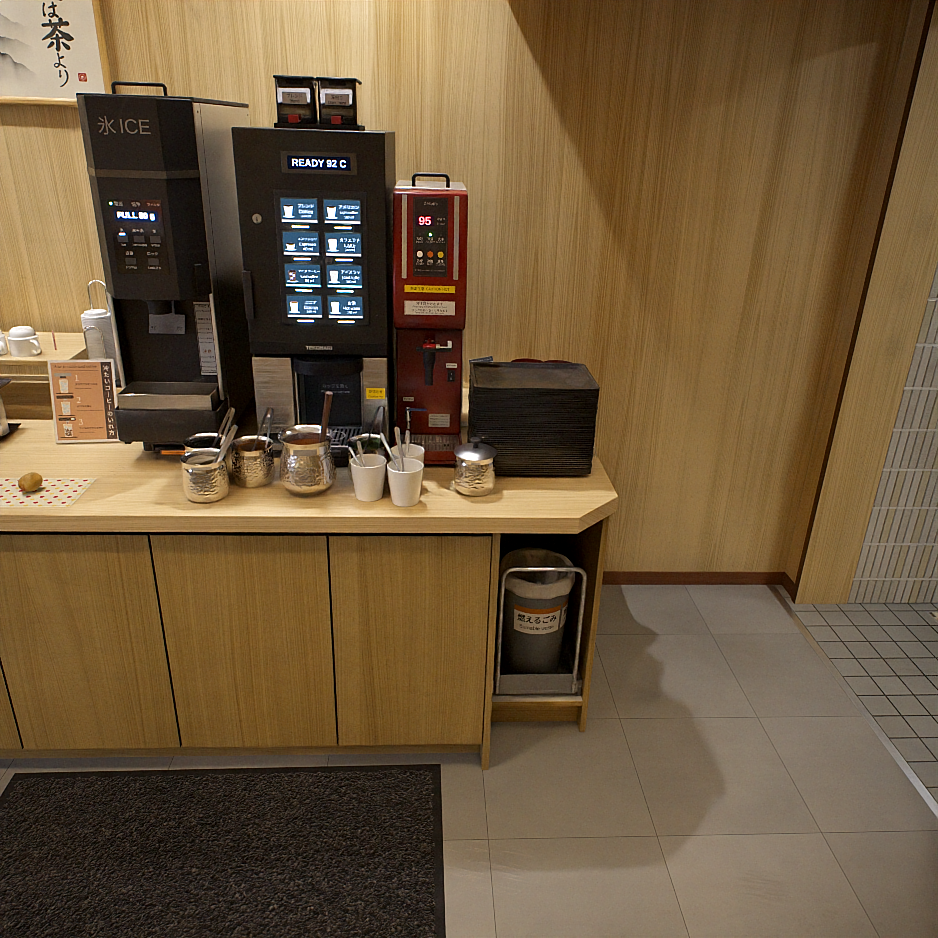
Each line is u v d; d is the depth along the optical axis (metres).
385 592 2.004
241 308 2.321
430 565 1.978
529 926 1.825
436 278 1.998
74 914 1.812
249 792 2.156
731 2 2.392
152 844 1.992
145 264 1.886
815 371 2.891
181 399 2.051
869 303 2.643
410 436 2.236
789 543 3.186
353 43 2.385
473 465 1.962
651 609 3.059
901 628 2.994
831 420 2.878
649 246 2.676
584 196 2.599
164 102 1.765
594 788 2.215
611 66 2.446
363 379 2.093
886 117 2.559
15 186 2.499
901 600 3.149
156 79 2.397
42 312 2.663
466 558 1.975
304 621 2.027
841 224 2.679
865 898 1.921
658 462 3.009
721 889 1.931
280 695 2.119
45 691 2.075
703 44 2.434
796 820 2.134
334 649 2.067
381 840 2.027
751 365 2.869
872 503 2.958
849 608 3.110
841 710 2.552
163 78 2.397
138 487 1.989
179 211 1.866
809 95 2.509
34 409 2.487
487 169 2.550
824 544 3.021
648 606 3.078
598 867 1.978
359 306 2.002
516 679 2.345
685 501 3.084
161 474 2.065
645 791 2.211
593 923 1.837
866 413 2.806
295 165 1.867
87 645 2.023
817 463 2.978
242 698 2.117
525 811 2.133
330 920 1.818
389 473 1.907
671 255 2.692
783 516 3.134
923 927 1.855
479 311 2.737
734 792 2.218
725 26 2.417
